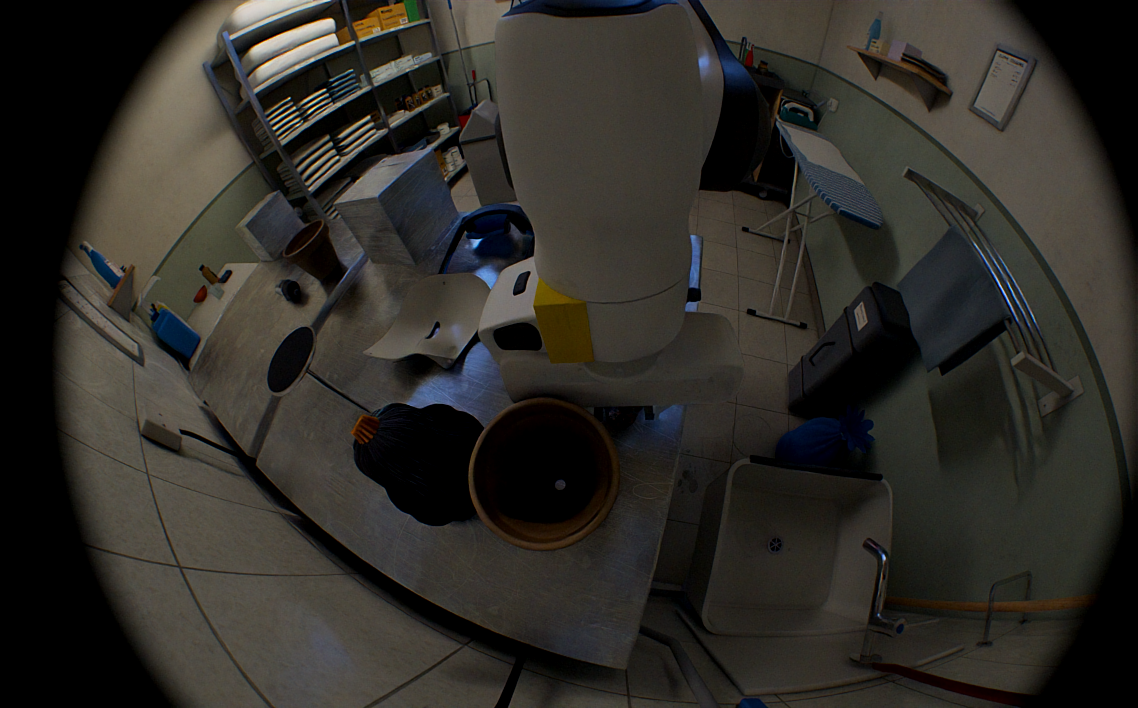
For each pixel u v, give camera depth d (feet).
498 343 0.604
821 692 0.660
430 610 1.011
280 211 1.727
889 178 3.014
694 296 0.611
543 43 0.202
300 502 0.902
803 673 0.828
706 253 6.433
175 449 0.588
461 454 0.814
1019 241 1.018
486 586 0.815
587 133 0.270
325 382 0.704
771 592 2.083
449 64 6.638
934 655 0.577
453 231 1.669
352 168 5.502
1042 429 0.791
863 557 1.805
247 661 0.186
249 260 3.790
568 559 0.865
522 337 0.592
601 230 0.371
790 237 6.814
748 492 2.557
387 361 1.236
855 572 1.814
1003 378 1.292
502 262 1.497
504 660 0.825
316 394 1.161
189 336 1.976
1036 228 0.785
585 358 0.581
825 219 5.293
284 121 2.788
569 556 0.870
